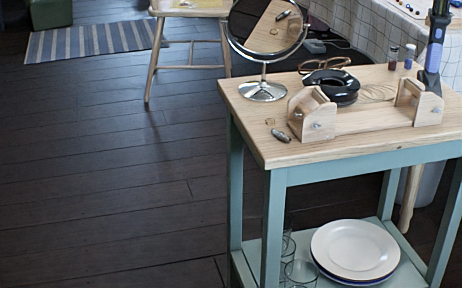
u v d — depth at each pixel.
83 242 1.767
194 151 2.266
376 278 1.265
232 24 1.068
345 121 1.015
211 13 2.426
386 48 1.551
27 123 2.459
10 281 1.593
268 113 1.059
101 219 1.873
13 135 2.364
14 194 1.984
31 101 2.656
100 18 3.797
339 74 1.135
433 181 1.885
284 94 1.119
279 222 1.021
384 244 1.368
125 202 1.960
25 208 1.912
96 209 1.920
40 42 3.380
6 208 1.907
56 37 3.454
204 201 1.975
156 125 2.450
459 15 1.508
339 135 0.990
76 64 3.063
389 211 1.494
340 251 1.360
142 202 1.962
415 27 1.399
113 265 1.678
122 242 1.773
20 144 2.297
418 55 1.416
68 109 2.580
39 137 2.350
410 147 0.997
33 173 2.108
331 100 1.072
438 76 1.142
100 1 4.179
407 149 1.030
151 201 1.968
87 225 1.843
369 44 1.669
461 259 1.707
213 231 1.832
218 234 1.819
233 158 1.252
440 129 1.017
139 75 2.923
